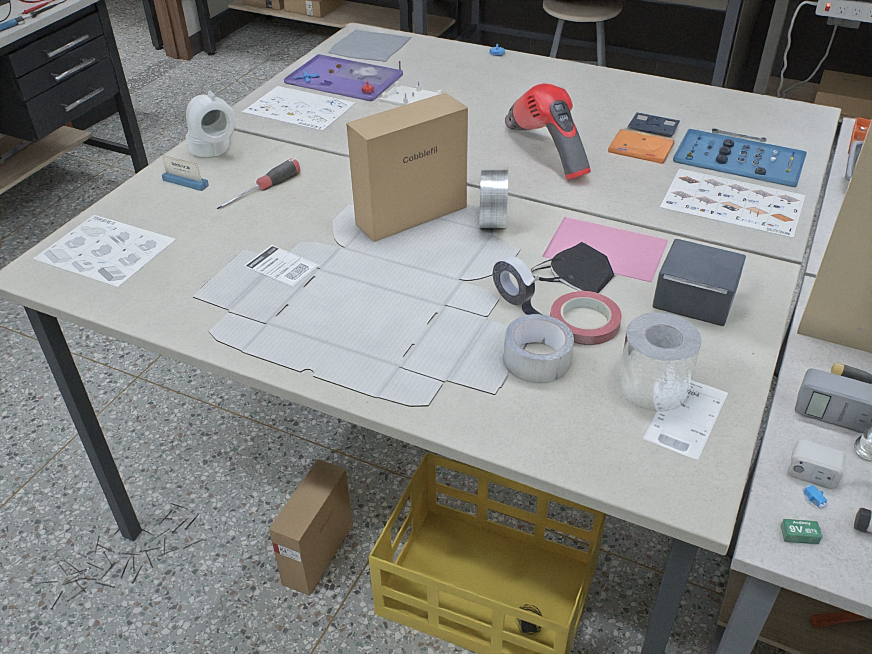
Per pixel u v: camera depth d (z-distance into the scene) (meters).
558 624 1.602
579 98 2.011
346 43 2.269
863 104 3.168
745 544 1.095
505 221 1.549
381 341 1.366
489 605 1.655
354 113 1.969
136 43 4.257
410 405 1.258
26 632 1.844
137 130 3.078
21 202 3.154
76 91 2.777
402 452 2.214
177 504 2.098
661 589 1.240
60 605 1.893
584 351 1.346
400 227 1.590
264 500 2.104
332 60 2.185
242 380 1.329
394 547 1.862
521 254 1.544
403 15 3.538
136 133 3.078
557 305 1.402
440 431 1.222
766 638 1.628
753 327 1.384
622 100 2.000
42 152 3.091
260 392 2.388
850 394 1.208
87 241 1.593
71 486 2.145
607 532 2.018
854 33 3.369
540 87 1.716
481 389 1.281
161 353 1.385
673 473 1.159
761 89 2.946
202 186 1.720
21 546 2.012
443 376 1.303
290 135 1.894
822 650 1.608
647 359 1.191
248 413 2.327
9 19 2.545
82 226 1.631
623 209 1.651
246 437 2.261
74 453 2.227
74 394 1.698
